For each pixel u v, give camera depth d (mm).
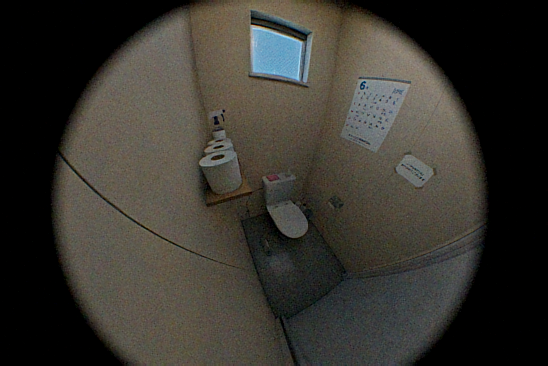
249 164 935
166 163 114
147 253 56
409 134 267
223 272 215
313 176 1279
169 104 110
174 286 69
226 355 59
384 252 576
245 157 864
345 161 786
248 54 287
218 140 394
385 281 433
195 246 146
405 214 408
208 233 221
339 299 638
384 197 542
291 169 1204
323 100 653
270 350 179
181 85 144
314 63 387
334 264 1127
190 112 225
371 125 456
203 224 210
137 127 54
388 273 467
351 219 890
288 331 459
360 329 239
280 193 1185
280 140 862
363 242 784
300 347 293
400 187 416
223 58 268
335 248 1197
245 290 320
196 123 286
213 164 214
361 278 724
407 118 237
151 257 58
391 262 505
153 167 85
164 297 51
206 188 305
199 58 222
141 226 60
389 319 177
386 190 517
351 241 930
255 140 779
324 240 1377
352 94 451
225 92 432
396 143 359
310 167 1276
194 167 232
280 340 390
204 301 99
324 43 254
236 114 569
